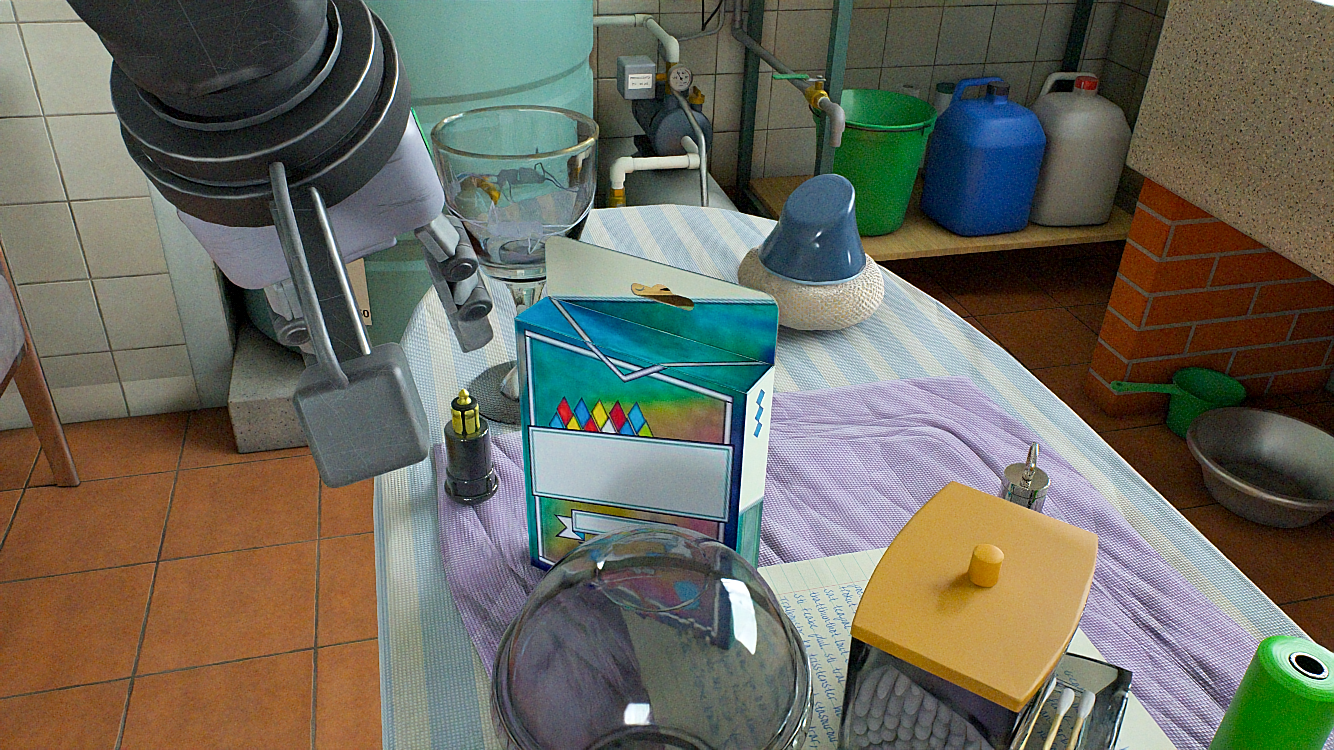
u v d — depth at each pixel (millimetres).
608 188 2533
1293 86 1583
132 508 1812
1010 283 2686
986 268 2757
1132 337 2072
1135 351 2086
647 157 2406
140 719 1437
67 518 1784
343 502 1846
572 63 1901
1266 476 2005
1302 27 1557
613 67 2536
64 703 1455
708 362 356
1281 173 1622
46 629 1569
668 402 361
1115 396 2142
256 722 1439
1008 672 307
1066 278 2723
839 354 605
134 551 1720
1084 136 2436
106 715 1440
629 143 2647
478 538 456
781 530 469
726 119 2681
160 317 1955
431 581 435
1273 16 1605
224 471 1909
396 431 228
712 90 2631
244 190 245
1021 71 2829
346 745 1413
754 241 734
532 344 382
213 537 1756
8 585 1644
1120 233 2538
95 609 1607
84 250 1856
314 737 1422
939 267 2752
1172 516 489
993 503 374
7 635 1557
